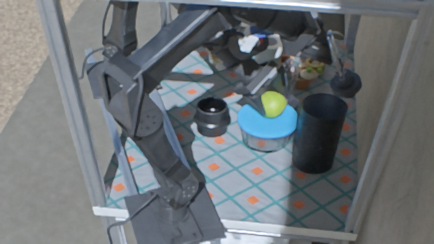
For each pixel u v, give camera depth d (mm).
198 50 1717
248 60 1241
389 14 785
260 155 1418
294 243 1850
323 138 1256
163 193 1211
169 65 885
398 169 1372
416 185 1183
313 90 1578
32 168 2430
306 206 1308
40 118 2640
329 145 1280
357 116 2192
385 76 1686
